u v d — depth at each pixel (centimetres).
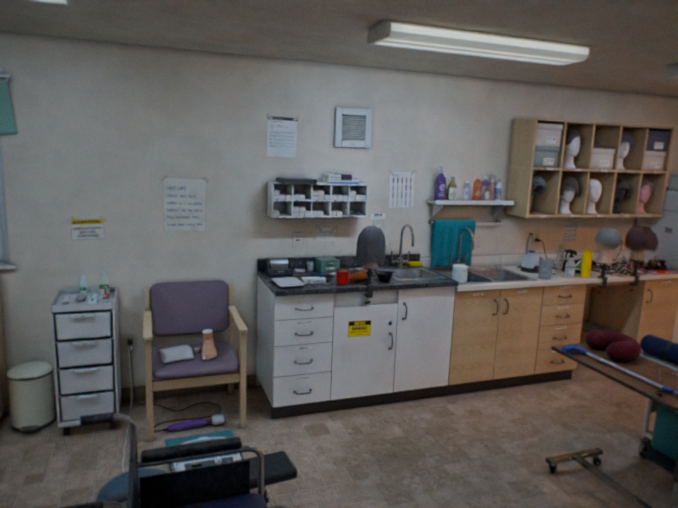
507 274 441.5
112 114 341.3
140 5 242.7
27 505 265.2
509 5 220.9
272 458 249.7
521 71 386.3
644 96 483.9
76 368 346.8
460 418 369.7
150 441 326.6
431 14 239.5
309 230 399.8
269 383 361.5
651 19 234.2
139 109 346.1
